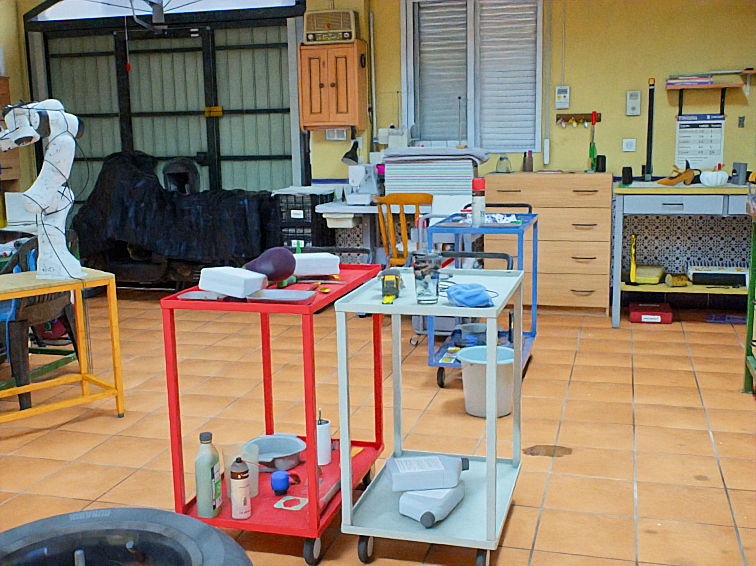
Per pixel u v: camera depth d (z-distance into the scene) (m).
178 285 6.437
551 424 3.736
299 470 2.965
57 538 1.285
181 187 6.512
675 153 5.834
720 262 5.740
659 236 5.947
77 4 6.876
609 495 3.013
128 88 6.907
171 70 6.789
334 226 5.849
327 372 4.601
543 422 3.763
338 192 6.375
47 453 3.516
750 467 3.231
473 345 4.316
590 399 4.064
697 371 4.484
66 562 1.285
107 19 6.799
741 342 5.056
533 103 6.111
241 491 2.583
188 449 3.529
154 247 6.208
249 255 6.135
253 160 6.740
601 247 5.684
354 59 5.946
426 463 2.690
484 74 6.168
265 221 6.219
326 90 6.046
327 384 4.386
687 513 2.863
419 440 3.578
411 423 3.785
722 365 4.584
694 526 2.770
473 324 4.837
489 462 2.352
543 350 4.960
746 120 5.681
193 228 6.215
